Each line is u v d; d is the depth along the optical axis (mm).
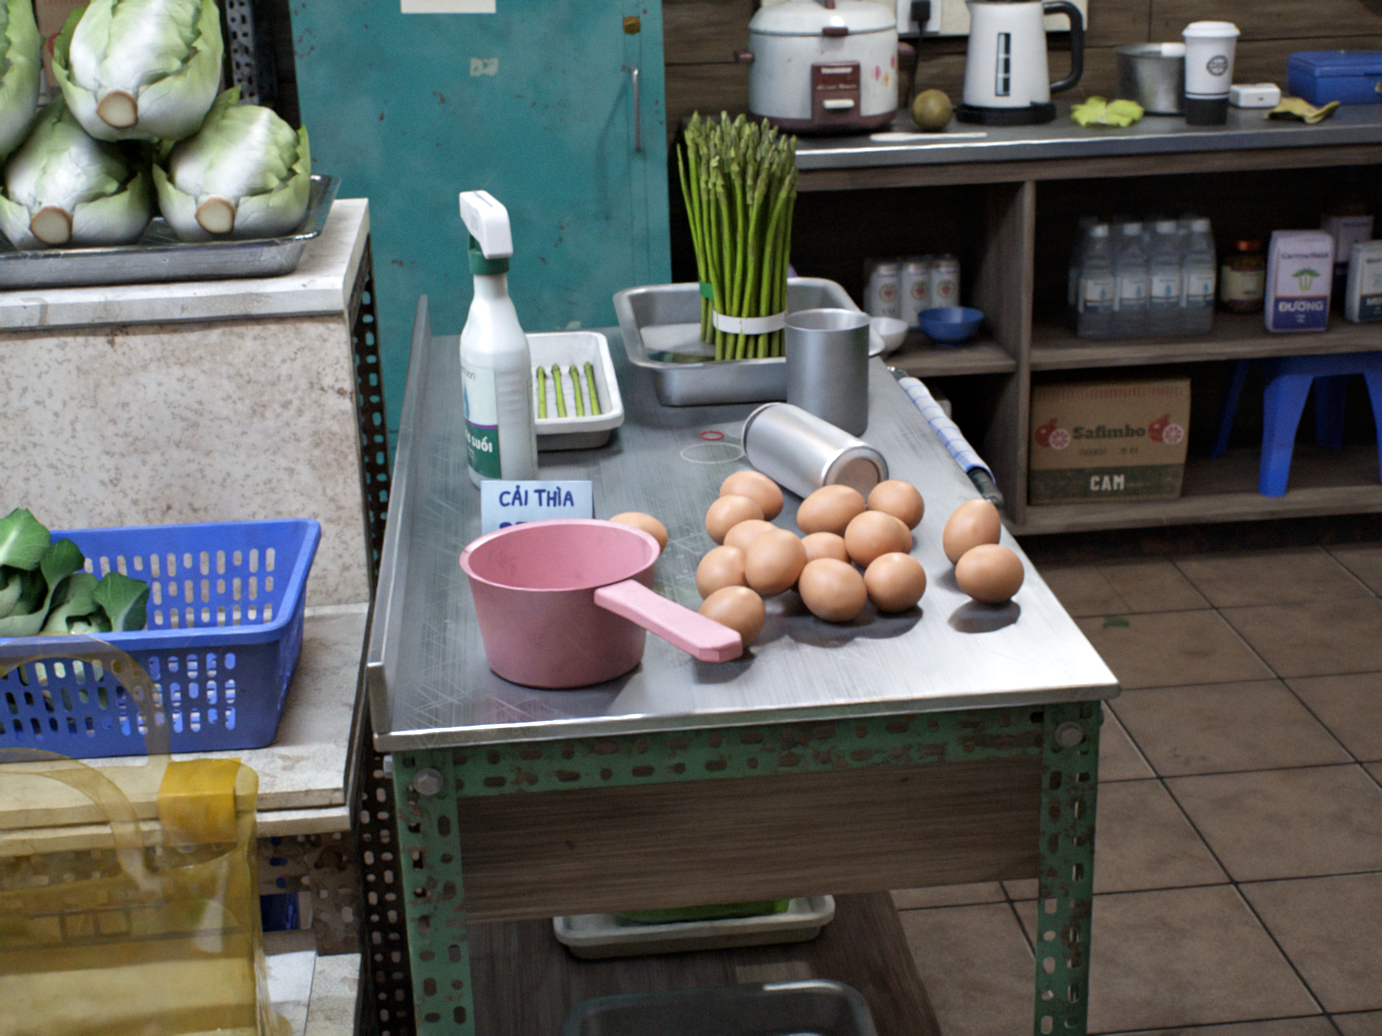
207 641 1570
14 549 1682
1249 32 3755
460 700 1313
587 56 3186
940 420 2050
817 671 1340
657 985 2014
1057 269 3855
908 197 3776
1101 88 3760
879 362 2086
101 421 1851
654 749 1305
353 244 1990
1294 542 3685
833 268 3808
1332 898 2511
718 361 1920
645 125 3233
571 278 3306
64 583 1734
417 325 2094
